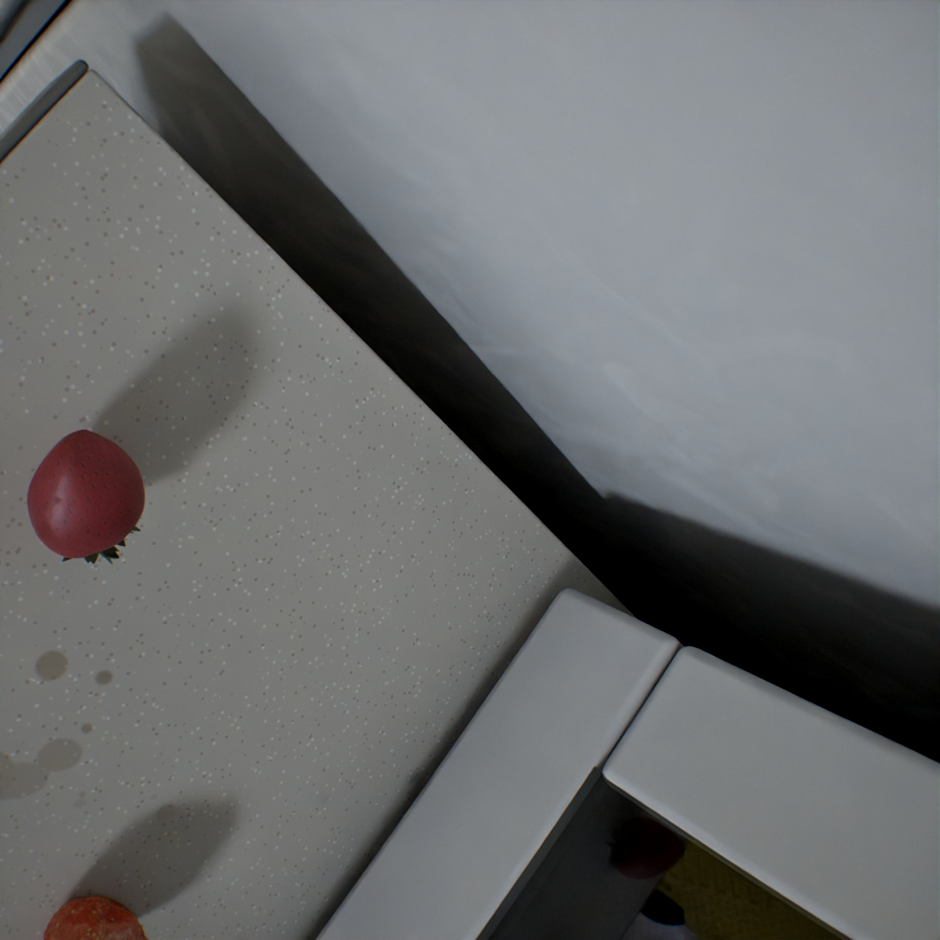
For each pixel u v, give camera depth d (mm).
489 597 258
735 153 113
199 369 187
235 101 196
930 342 121
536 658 242
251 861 228
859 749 176
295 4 144
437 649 250
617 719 216
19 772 182
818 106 97
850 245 114
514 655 271
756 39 94
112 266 170
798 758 183
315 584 219
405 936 213
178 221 176
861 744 176
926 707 271
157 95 222
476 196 168
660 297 159
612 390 211
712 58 101
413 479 230
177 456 189
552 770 218
